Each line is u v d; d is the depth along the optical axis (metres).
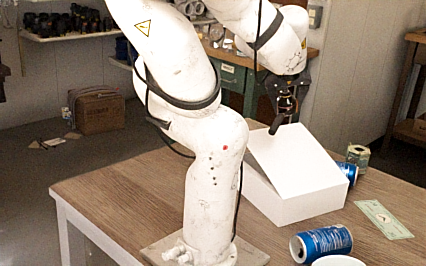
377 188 1.193
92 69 3.524
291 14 0.880
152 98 0.703
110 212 1.003
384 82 2.963
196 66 0.620
